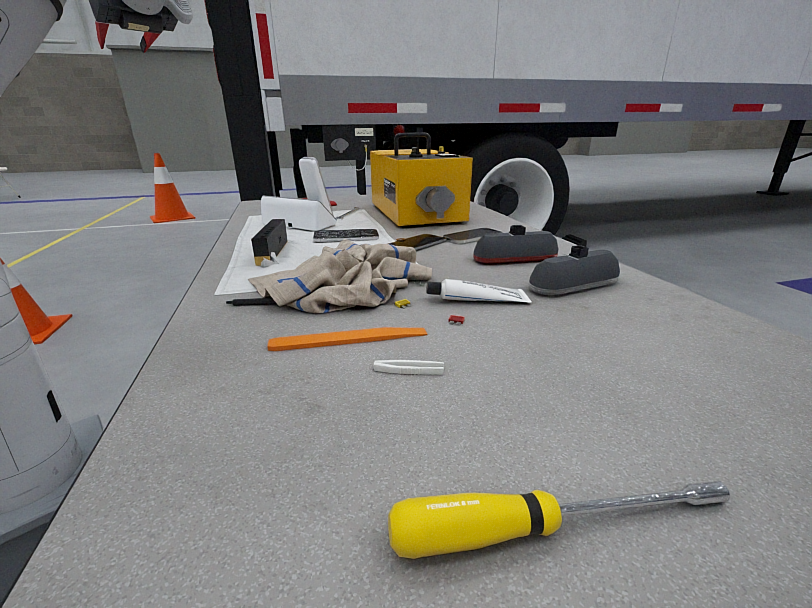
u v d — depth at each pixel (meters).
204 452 0.323
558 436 0.336
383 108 2.279
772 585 0.227
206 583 0.231
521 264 0.744
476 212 1.181
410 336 0.495
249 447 0.328
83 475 0.303
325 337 0.483
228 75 2.036
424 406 0.373
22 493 0.376
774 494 0.282
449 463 0.310
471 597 0.222
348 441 0.333
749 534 0.255
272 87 2.101
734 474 0.298
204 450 0.325
